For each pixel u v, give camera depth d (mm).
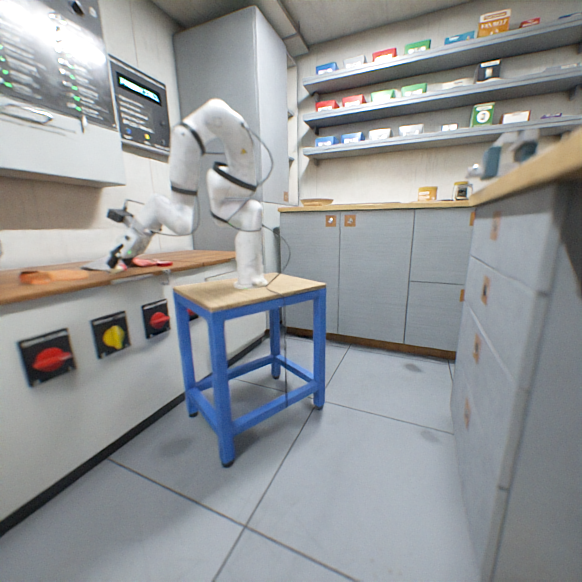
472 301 834
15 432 698
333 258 1700
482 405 629
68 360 784
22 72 954
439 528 718
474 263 854
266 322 1889
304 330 1967
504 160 1679
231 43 1563
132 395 990
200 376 1308
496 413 530
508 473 478
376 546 679
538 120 1441
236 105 1631
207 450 973
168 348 1121
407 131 1702
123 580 617
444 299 1503
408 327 1612
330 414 1154
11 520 721
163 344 1096
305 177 2185
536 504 470
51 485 798
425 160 1840
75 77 1097
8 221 1095
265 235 1757
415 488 828
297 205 2216
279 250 1952
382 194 1990
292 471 888
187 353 1074
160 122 1604
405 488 828
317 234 1707
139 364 1006
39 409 741
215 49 1608
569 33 1375
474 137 1598
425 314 1559
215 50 1609
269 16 1599
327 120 1908
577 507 446
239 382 1395
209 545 683
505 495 488
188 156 801
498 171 724
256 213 948
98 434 890
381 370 1501
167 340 1113
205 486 838
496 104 1637
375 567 637
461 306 1478
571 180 370
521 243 479
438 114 1758
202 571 632
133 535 706
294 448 979
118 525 730
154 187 1677
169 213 884
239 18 1515
